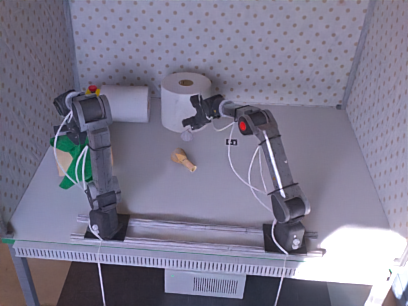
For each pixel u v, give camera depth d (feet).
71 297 7.047
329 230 5.035
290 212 4.438
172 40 6.670
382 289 4.900
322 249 4.819
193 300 7.008
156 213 5.241
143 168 5.892
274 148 4.454
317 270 4.621
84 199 5.426
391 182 5.098
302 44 6.519
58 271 8.438
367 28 6.230
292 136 6.469
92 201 4.523
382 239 4.932
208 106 5.210
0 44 4.627
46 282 8.243
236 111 4.757
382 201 5.319
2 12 4.623
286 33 6.443
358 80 6.493
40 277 8.330
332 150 6.207
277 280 7.306
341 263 4.672
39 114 5.815
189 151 6.184
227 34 6.535
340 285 8.201
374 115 5.767
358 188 5.590
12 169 5.117
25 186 5.521
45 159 6.038
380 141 5.507
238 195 5.486
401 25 5.119
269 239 4.805
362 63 6.370
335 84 6.850
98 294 7.091
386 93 5.421
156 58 6.870
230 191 5.543
